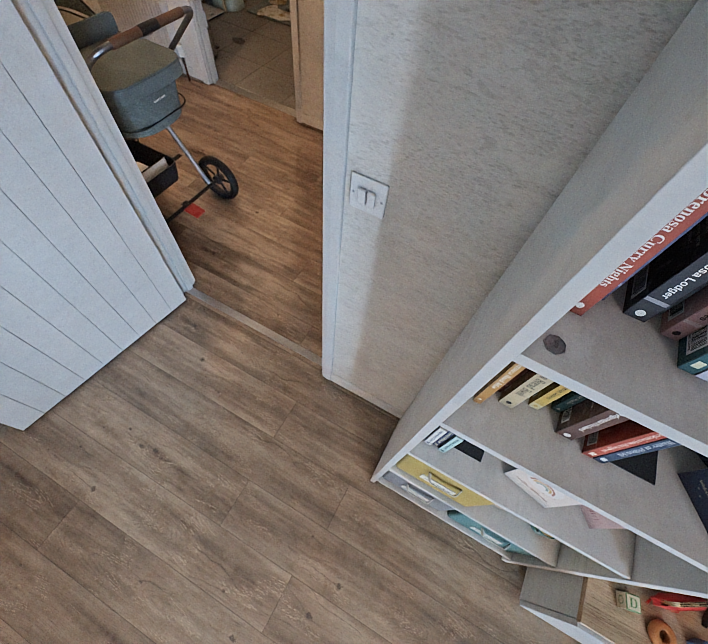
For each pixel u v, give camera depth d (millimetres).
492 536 1291
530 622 1349
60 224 1190
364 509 1493
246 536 1413
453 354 859
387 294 1003
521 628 1338
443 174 641
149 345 1777
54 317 1357
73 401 1616
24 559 1323
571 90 463
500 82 494
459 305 889
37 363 1407
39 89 958
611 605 994
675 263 397
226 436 1593
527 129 522
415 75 541
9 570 1304
